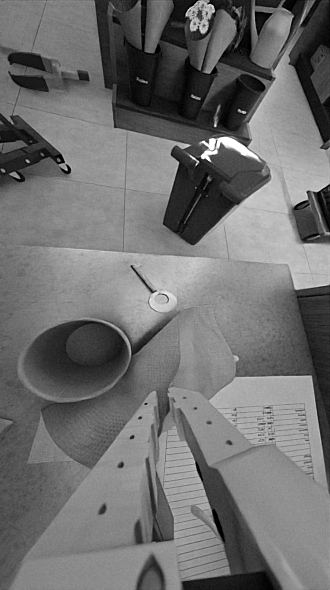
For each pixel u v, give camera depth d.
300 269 1.326
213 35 0.934
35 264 0.154
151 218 1.133
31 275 0.150
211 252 1.172
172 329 0.119
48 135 1.120
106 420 0.086
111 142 1.228
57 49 1.356
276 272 0.218
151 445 0.055
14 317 0.139
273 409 0.168
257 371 0.175
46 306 0.147
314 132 1.973
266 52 1.082
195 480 0.138
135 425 0.059
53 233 0.954
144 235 1.086
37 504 0.114
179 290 0.180
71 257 0.163
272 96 1.971
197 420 0.058
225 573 0.126
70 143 1.143
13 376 0.129
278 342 0.191
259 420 0.162
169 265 0.185
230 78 1.154
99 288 0.161
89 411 0.096
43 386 0.094
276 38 1.028
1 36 1.257
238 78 1.081
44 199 0.995
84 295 0.156
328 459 0.168
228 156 0.654
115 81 1.160
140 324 0.161
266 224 1.374
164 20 0.880
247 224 1.324
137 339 0.157
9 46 1.248
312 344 0.229
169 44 1.005
